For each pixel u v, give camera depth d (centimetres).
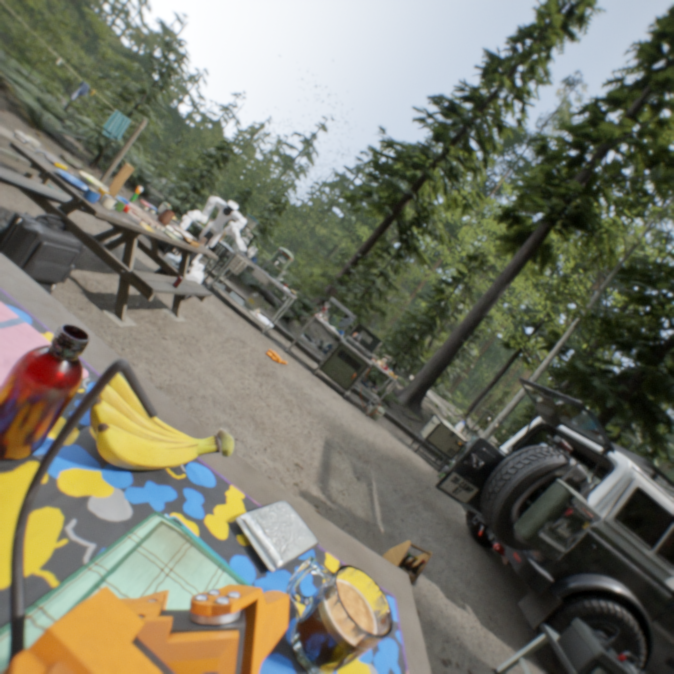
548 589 244.6
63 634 7.3
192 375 275.7
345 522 242.4
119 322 257.3
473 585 285.7
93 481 31.5
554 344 1069.6
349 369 583.0
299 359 613.3
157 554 28.8
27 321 43.6
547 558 243.5
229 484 46.8
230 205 405.3
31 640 19.3
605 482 248.8
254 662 13.3
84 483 30.6
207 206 405.4
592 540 240.4
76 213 402.9
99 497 30.5
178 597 26.7
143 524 31.3
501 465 224.4
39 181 402.8
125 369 8.6
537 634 242.7
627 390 819.4
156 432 39.1
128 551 27.5
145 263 440.2
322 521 54.7
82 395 40.2
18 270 52.0
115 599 9.9
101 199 214.6
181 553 30.6
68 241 197.6
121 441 31.8
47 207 248.9
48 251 185.7
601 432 252.0
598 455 275.6
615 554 241.7
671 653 249.2
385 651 37.8
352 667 33.0
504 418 864.9
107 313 254.6
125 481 34.4
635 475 244.6
